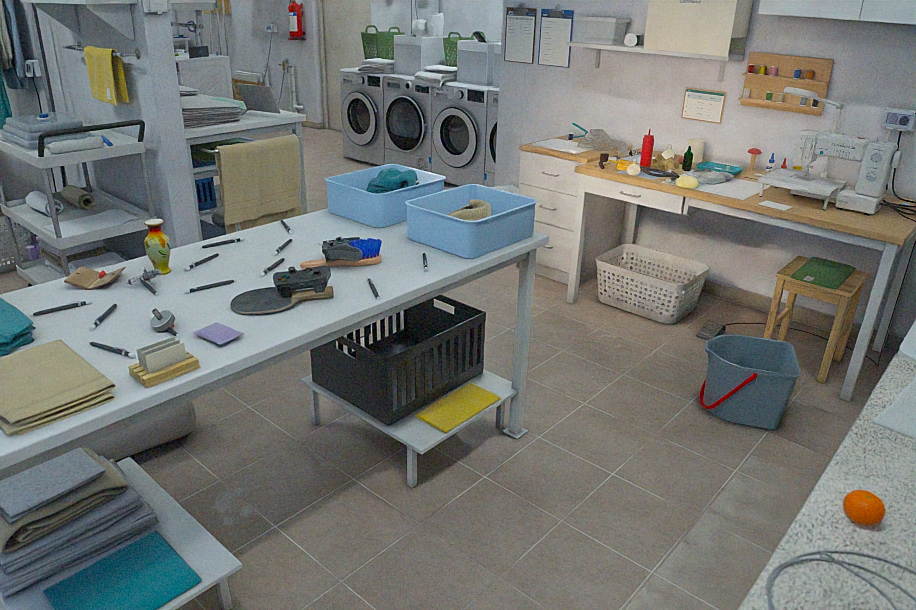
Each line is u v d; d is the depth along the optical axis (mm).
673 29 3361
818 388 2974
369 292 1827
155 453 2446
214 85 7317
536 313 3601
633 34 3572
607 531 2153
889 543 882
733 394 2668
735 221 3663
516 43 4229
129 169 3384
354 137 6463
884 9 2686
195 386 1420
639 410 2787
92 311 1679
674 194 3123
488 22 5992
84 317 1648
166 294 1782
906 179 3058
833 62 3105
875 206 2763
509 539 2112
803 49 3179
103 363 1451
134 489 1829
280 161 3578
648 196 3212
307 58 7791
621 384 2970
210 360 1476
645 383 2983
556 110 4197
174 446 2488
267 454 2463
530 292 2367
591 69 3953
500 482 2358
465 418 2344
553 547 2085
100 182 3695
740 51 3370
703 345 3320
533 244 2233
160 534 1814
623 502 2278
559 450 2532
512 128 4461
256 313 1677
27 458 1194
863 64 3032
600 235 3967
